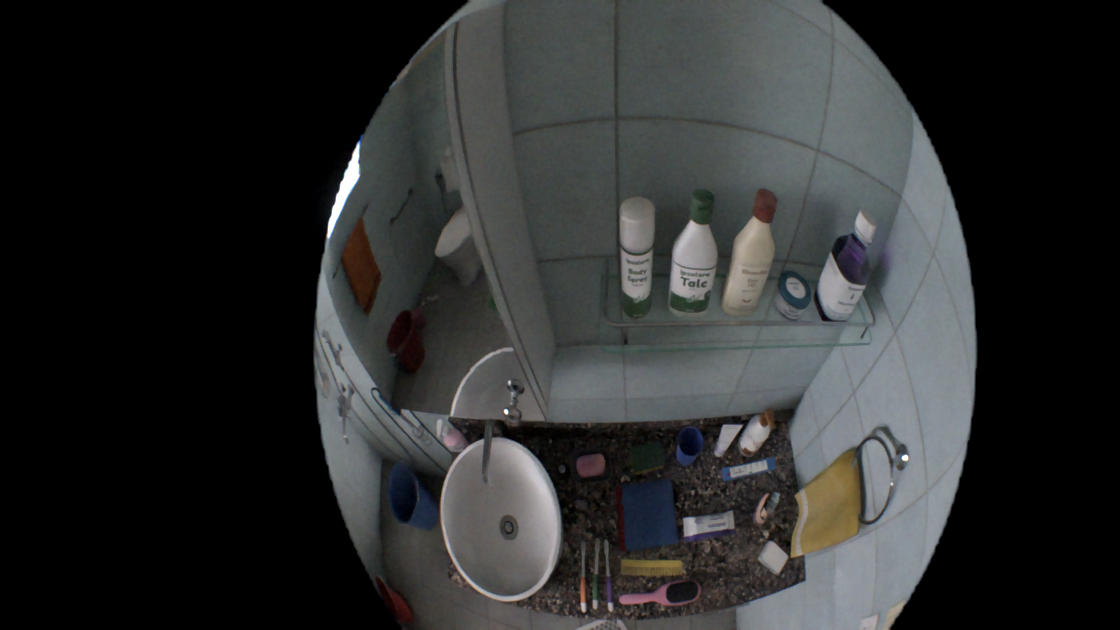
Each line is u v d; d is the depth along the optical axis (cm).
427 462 134.8
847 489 53.4
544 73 27.4
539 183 39.1
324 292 35.8
